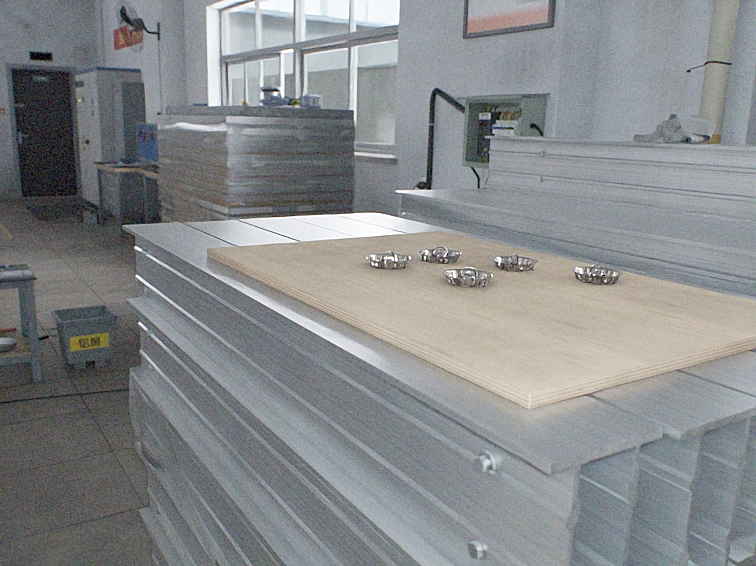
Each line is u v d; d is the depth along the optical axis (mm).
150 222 8089
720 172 1782
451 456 758
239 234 1726
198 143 4419
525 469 660
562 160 2219
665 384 781
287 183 4243
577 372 758
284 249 1438
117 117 9389
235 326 1278
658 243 1513
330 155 4351
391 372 796
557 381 729
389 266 1266
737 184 1748
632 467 654
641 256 1551
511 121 3290
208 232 1744
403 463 841
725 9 2586
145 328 1838
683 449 695
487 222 1974
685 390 765
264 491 1234
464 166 3503
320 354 999
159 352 1749
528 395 699
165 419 1640
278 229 1822
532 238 1824
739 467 731
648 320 973
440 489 781
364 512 874
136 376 1885
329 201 4419
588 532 708
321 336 923
